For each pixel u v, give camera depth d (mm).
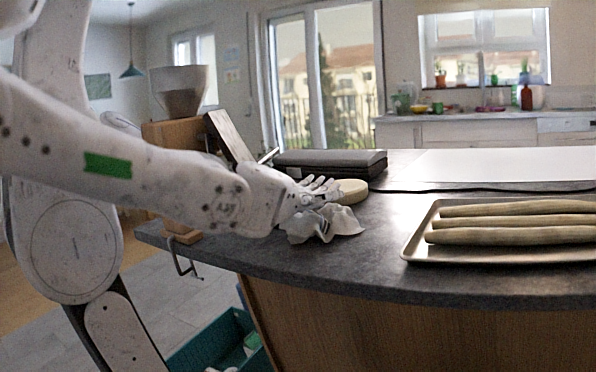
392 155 1261
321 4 3128
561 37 2919
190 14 3347
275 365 876
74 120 176
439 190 841
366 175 923
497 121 2508
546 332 745
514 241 531
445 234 548
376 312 793
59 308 898
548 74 3146
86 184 185
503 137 2521
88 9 256
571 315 730
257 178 389
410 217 682
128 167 226
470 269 481
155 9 2926
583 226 538
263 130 3432
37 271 157
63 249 198
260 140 3171
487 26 3125
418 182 921
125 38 3156
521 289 424
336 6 3114
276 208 442
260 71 3380
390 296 435
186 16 3360
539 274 458
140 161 241
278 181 415
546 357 758
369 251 536
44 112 143
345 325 817
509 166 1044
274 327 864
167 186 268
